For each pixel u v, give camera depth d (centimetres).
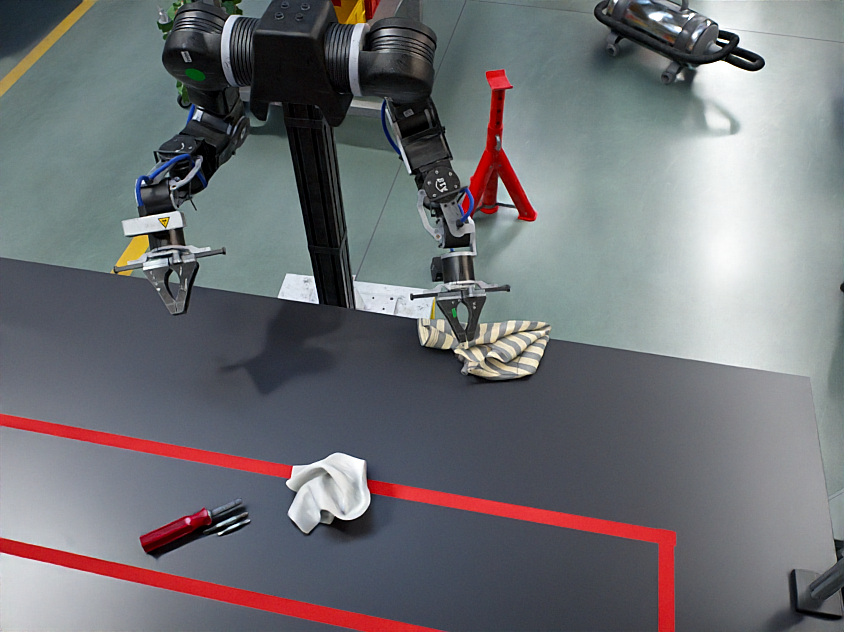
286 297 170.5
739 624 99.8
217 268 241.5
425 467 115.9
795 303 227.3
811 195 258.1
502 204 254.1
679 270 236.9
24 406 124.5
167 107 298.7
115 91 306.9
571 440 118.3
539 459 116.3
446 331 131.8
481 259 241.6
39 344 132.8
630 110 291.0
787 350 216.1
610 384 124.9
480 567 105.7
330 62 102.6
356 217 255.4
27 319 136.6
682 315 225.2
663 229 248.7
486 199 251.5
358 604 102.7
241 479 115.2
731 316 224.6
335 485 111.9
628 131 282.6
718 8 339.7
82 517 111.6
